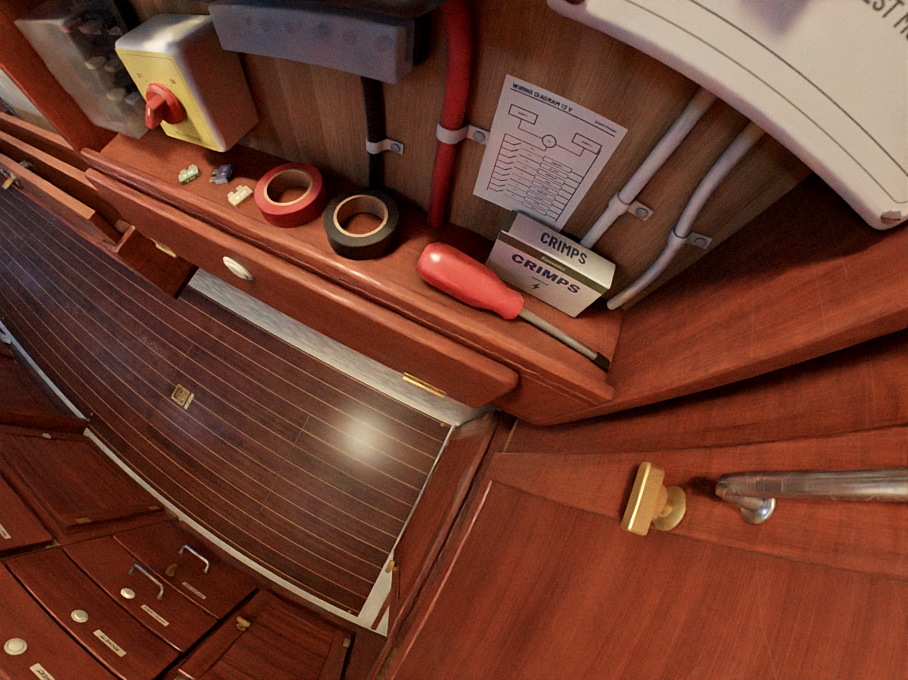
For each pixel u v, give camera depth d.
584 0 0.056
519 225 0.196
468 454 0.700
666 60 0.060
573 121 0.139
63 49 0.161
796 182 0.101
